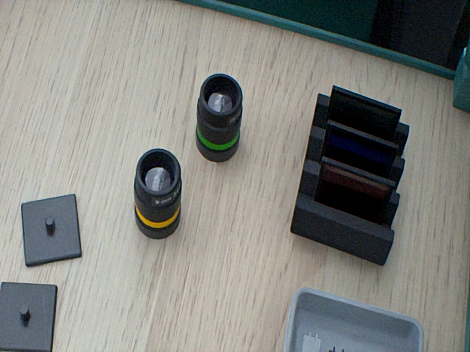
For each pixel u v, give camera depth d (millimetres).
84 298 566
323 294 536
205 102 572
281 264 572
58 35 651
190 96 626
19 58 644
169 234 581
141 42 646
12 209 593
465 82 596
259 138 611
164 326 558
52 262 577
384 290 563
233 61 638
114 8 660
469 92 602
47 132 617
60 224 583
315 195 565
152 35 649
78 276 573
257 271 571
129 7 660
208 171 601
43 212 587
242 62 637
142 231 583
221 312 560
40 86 633
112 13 658
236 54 640
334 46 642
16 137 616
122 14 657
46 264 577
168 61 639
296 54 639
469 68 596
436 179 595
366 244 557
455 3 742
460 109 618
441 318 555
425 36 784
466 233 578
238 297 564
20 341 552
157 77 633
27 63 642
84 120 620
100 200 594
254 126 615
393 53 632
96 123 619
